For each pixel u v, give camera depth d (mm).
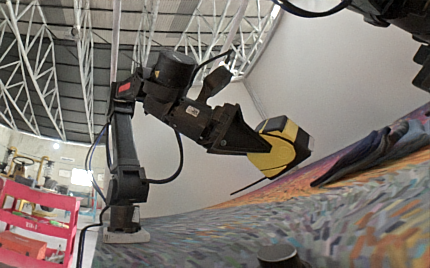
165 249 79
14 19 4141
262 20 5801
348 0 102
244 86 873
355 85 202
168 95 221
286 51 614
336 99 258
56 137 8695
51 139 8815
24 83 7615
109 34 6814
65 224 700
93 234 1198
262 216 89
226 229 94
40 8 5848
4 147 7297
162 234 132
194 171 467
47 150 7964
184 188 402
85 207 4912
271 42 741
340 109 228
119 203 184
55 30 6869
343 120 201
